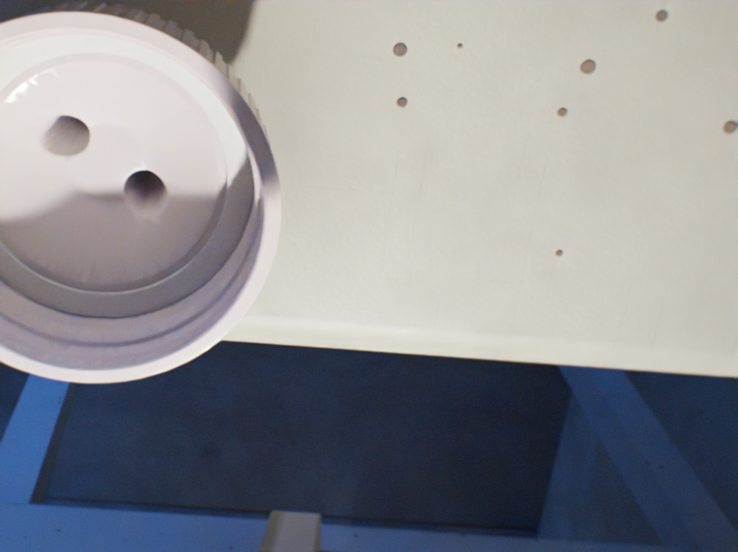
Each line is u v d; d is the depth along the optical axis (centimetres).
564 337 21.9
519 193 20.5
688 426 81.4
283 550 10.4
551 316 21.7
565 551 47.6
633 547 48.3
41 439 55.2
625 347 22.0
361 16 19.1
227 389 108.4
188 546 45.5
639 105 19.8
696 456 79.7
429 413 109.5
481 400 108.8
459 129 20.0
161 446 111.5
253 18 19.1
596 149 20.1
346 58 19.4
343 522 115.5
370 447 111.3
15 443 54.7
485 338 22.0
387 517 115.2
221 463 112.3
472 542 47.7
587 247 21.0
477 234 20.9
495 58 19.4
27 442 54.9
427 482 113.2
